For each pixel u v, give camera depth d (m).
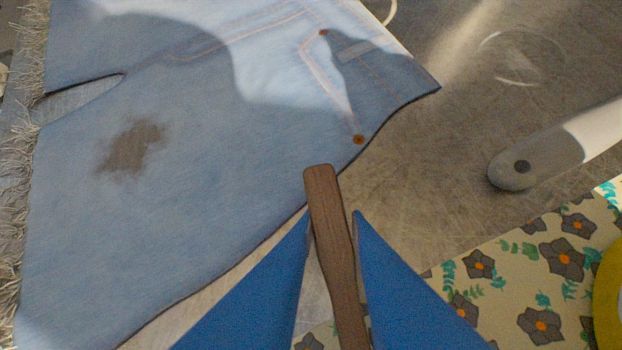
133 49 0.288
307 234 0.133
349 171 0.190
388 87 0.211
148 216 0.194
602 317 0.124
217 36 0.274
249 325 0.072
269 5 0.287
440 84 0.211
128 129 0.238
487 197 0.167
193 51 0.269
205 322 0.074
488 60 0.214
